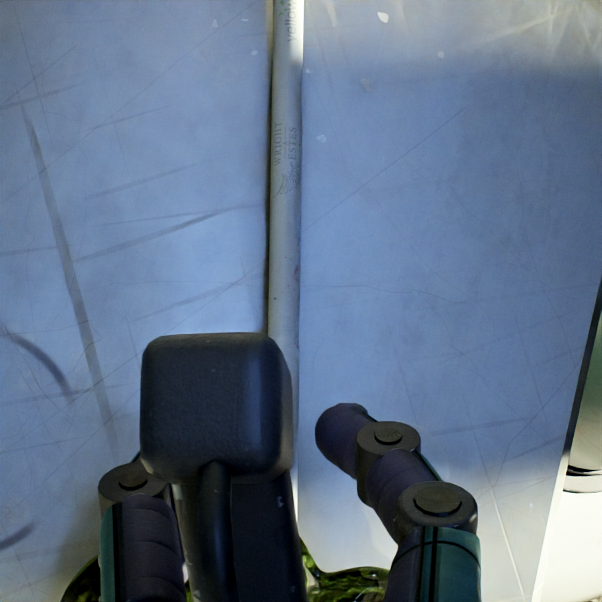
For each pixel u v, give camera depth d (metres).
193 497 0.111
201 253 0.294
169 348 0.104
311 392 0.295
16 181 0.288
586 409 0.801
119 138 0.295
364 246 0.304
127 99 0.297
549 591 0.930
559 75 0.325
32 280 0.284
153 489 0.181
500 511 0.300
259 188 0.301
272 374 0.103
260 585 0.116
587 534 0.942
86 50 0.297
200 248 0.295
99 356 0.285
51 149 0.291
